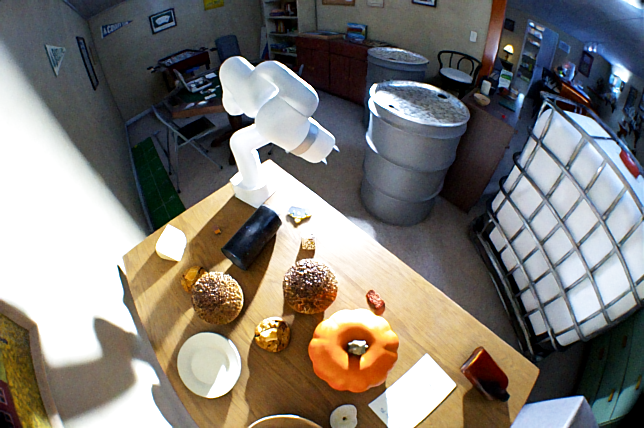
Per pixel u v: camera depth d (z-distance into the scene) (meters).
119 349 0.402
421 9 1.928
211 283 0.557
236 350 0.530
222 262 0.735
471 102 1.280
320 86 3.272
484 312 1.176
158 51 3.000
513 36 3.601
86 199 0.711
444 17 1.802
